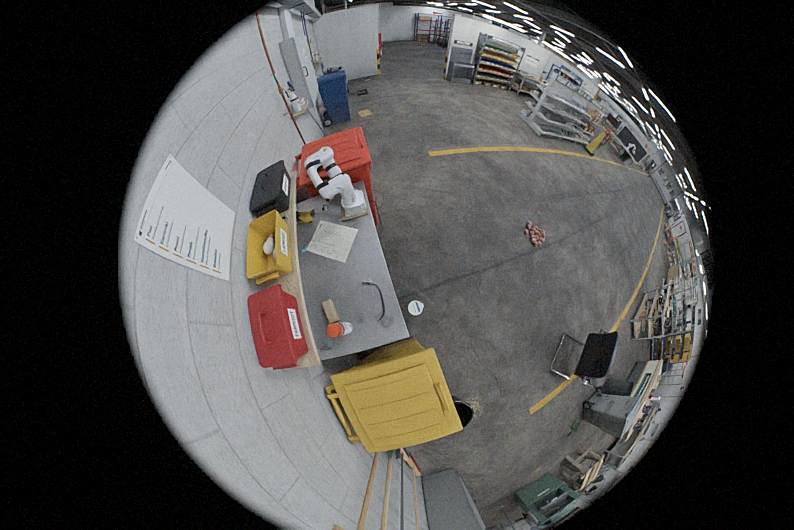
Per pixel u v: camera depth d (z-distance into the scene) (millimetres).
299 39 552
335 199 1080
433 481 1028
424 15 5178
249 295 497
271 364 410
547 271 1984
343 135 1111
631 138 2749
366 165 1080
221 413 149
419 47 6138
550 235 2145
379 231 2005
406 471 971
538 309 1839
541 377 1593
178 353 109
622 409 656
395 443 592
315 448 401
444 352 1675
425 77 3594
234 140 413
